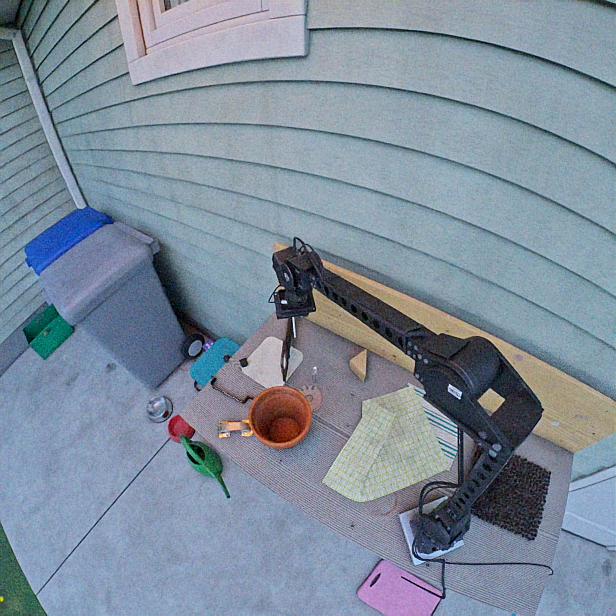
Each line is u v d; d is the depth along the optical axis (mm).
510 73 289
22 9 631
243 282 1218
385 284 780
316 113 538
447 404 290
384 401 816
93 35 629
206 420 783
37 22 677
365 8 324
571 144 303
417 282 701
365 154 555
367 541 568
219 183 871
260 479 677
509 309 584
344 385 857
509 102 321
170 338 1683
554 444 670
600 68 191
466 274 608
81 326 1088
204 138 767
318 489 660
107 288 1125
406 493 641
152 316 1473
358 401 821
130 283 1247
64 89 987
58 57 806
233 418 790
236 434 758
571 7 161
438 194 519
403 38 343
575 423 575
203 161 848
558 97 266
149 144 929
